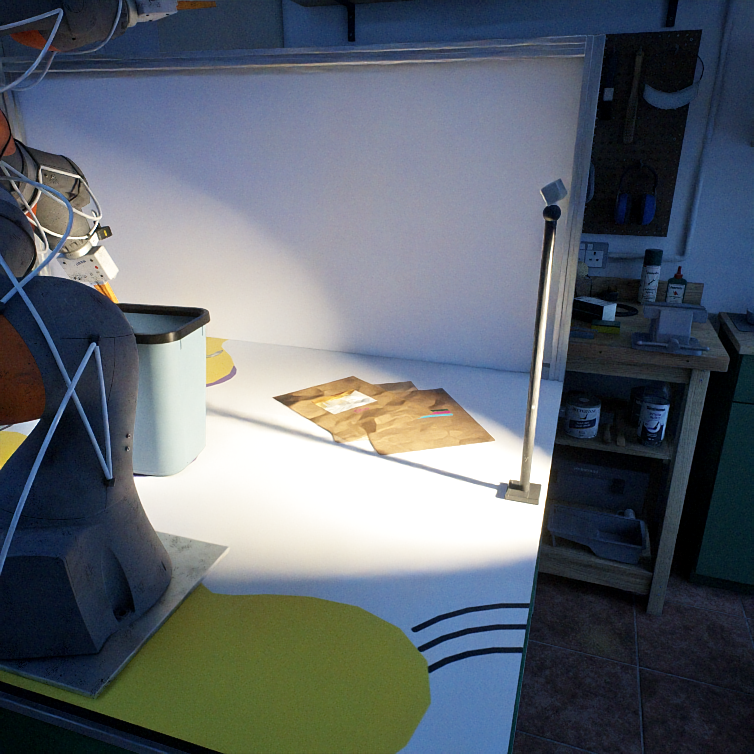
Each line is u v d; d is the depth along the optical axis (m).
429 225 1.726
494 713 0.724
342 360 1.868
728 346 2.003
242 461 1.281
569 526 2.114
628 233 2.158
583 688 1.738
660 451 1.969
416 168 1.687
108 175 1.994
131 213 2.014
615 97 2.039
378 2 2.194
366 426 1.432
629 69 2.002
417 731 0.702
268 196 1.847
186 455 1.228
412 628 0.848
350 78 1.664
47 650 0.781
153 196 1.968
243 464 1.270
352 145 1.720
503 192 1.637
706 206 2.080
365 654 0.805
